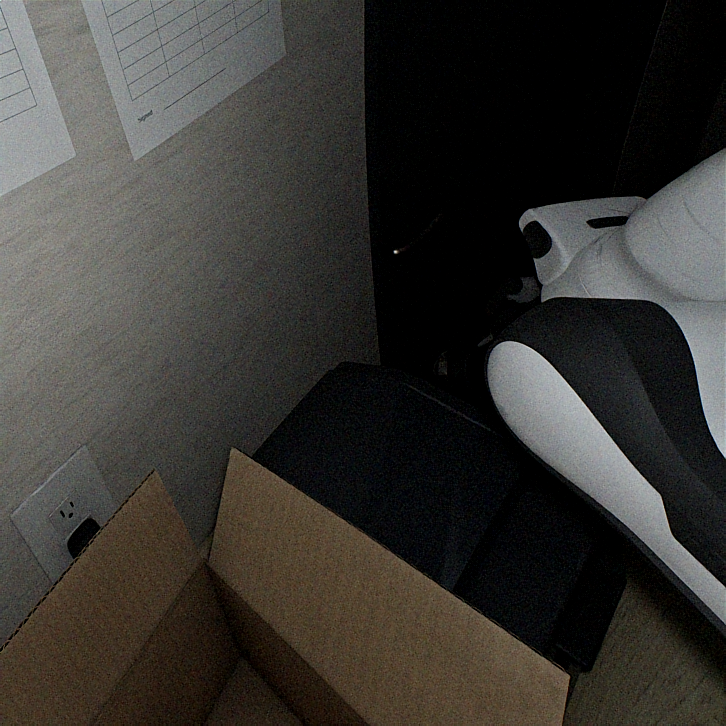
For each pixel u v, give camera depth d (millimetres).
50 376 438
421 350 1150
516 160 1176
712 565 232
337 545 384
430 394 545
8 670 363
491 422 518
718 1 1345
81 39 379
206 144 487
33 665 374
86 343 454
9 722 367
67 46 373
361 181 682
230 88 485
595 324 274
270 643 446
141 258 471
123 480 531
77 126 394
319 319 708
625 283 351
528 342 291
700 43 1378
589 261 374
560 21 1090
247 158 530
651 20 1161
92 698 406
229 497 453
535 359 286
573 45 1164
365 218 714
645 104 1298
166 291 504
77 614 392
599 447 263
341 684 382
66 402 456
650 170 1497
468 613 330
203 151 487
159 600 439
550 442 284
